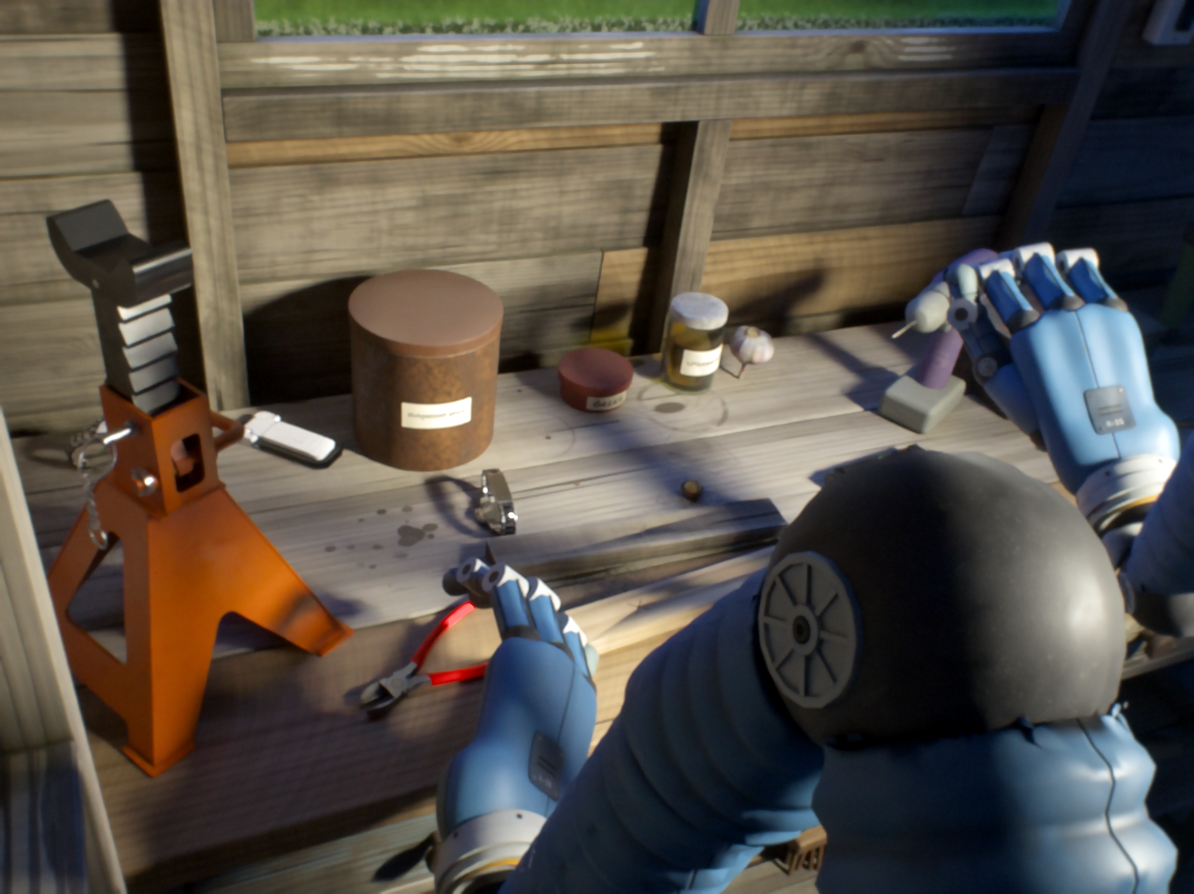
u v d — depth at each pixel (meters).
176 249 0.729
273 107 1.078
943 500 0.313
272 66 1.077
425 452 1.183
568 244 1.367
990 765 0.292
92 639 0.892
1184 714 1.875
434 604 1.042
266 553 0.922
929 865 0.293
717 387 1.402
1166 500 0.780
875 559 0.310
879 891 0.298
